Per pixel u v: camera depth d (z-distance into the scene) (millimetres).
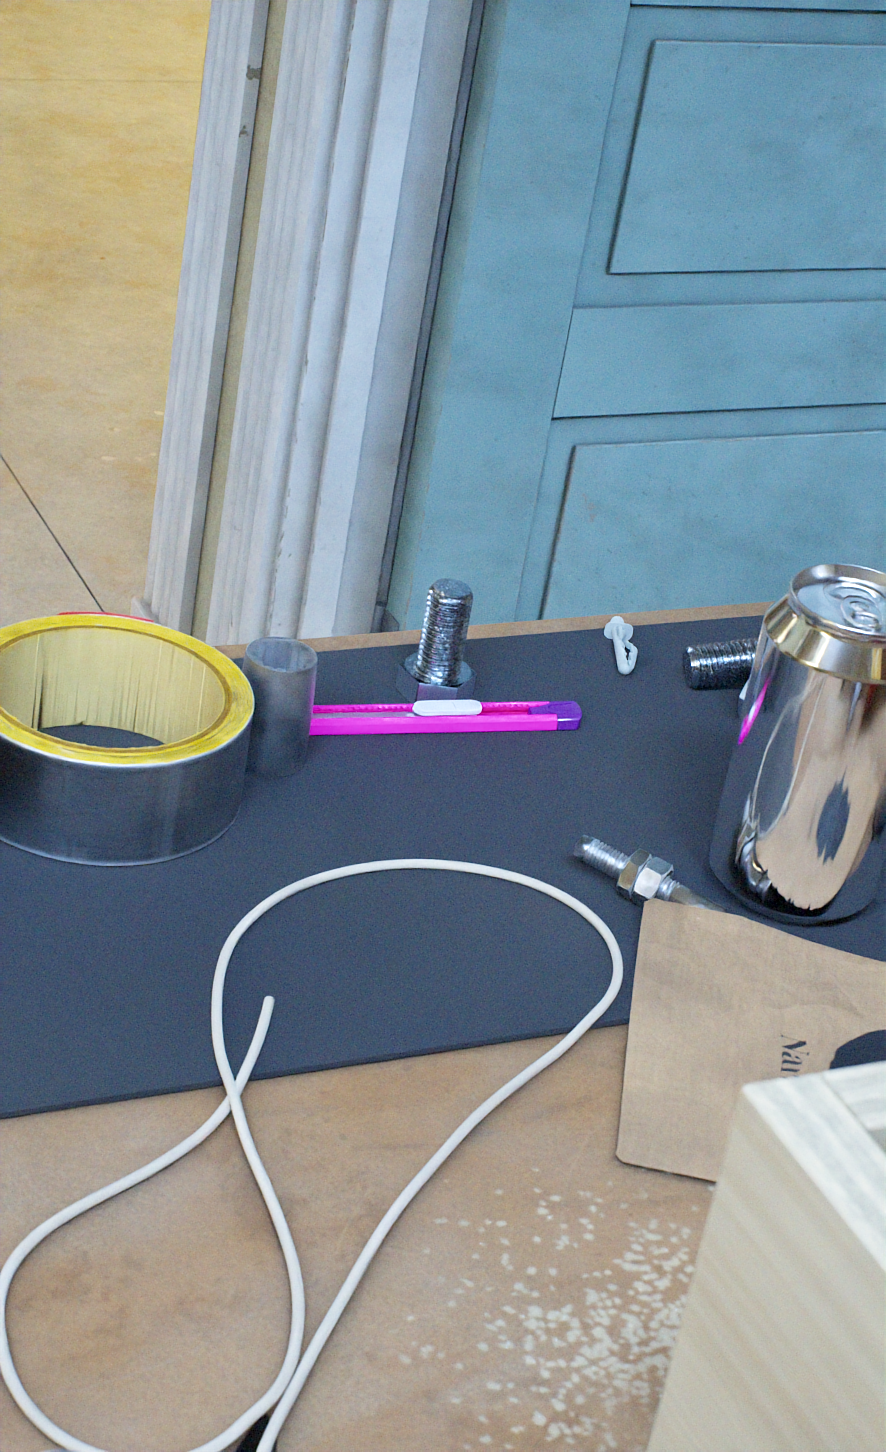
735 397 2497
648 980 1012
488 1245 885
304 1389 817
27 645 1075
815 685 1009
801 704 1015
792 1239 541
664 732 1177
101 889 1014
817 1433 539
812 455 2572
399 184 2283
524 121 2260
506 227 2305
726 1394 569
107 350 3629
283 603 2466
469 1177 912
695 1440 582
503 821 1097
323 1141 916
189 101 4529
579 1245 891
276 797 1086
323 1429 805
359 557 2474
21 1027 937
